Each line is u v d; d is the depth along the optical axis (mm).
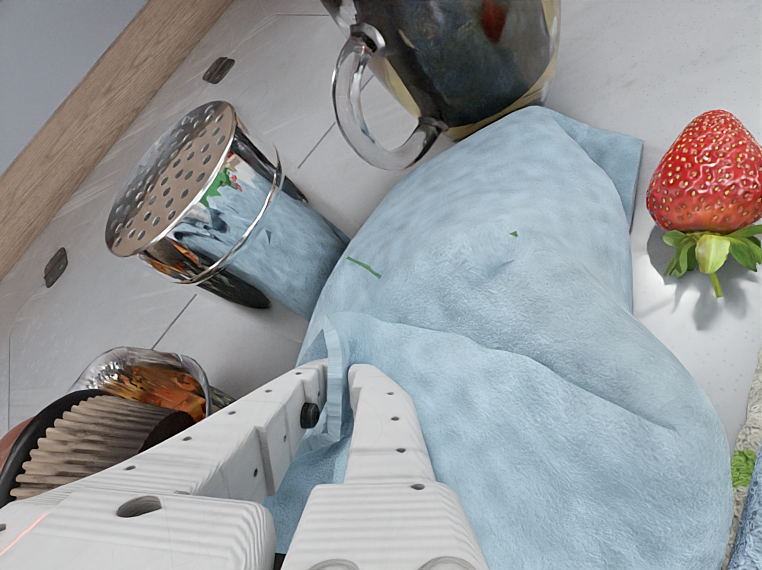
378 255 139
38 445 127
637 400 83
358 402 88
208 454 71
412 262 120
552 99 202
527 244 105
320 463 104
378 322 117
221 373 240
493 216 115
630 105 178
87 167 574
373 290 131
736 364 121
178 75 565
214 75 481
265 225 149
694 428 75
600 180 136
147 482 63
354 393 95
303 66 368
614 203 133
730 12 173
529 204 120
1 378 412
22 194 545
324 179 273
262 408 86
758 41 161
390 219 154
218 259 145
